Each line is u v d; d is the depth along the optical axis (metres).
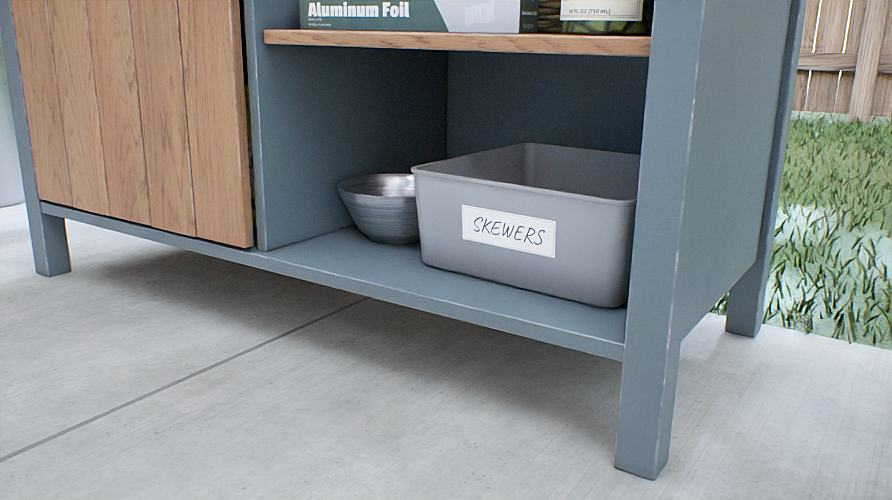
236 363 1.030
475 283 0.935
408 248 1.078
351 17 0.939
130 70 1.094
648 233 0.715
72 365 1.017
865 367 1.045
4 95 1.812
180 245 1.130
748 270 1.119
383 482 0.767
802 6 1.013
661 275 0.718
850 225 1.749
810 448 0.840
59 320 1.169
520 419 0.893
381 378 0.992
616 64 1.178
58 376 0.985
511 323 0.831
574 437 0.856
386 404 0.924
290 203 1.074
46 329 1.135
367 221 1.071
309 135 1.083
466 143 1.363
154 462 0.796
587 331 0.792
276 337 1.117
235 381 0.978
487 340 1.117
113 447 0.823
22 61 1.247
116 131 1.147
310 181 1.100
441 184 0.940
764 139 1.010
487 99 1.319
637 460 0.778
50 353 1.053
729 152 0.856
